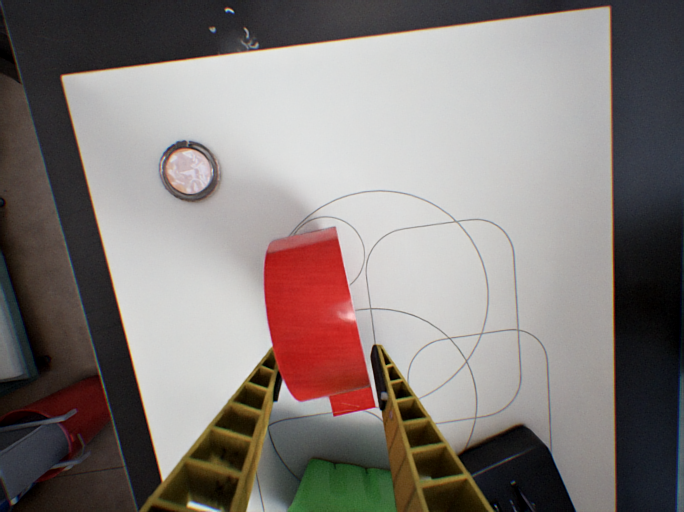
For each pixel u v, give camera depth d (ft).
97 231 0.635
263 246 0.570
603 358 0.628
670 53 0.628
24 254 3.491
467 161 0.563
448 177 0.565
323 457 0.635
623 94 0.635
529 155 0.565
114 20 0.582
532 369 0.625
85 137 0.533
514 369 0.624
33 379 3.361
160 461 0.623
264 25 0.593
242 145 0.544
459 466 0.256
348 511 0.490
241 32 0.593
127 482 3.932
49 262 3.513
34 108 0.598
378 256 0.581
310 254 0.346
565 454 0.656
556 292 0.604
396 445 0.290
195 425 0.615
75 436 2.929
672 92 0.638
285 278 0.327
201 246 0.566
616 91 0.634
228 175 0.550
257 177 0.553
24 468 2.615
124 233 0.558
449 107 0.548
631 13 0.614
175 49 0.593
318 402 0.618
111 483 3.926
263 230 0.566
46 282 3.543
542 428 0.645
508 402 0.634
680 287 0.699
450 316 0.603
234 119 0.538
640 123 0.645
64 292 3.567
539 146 0.564
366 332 0.601
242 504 0.217
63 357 3.674
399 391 0.369
